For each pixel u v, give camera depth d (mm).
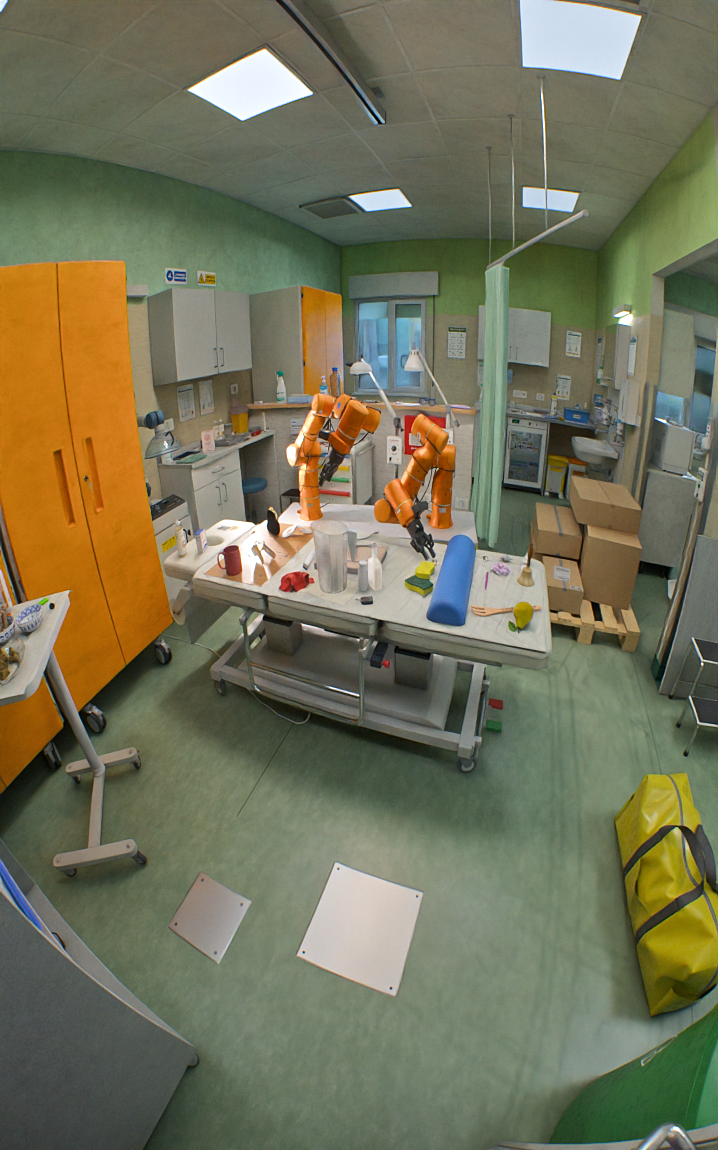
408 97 1631
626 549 2437
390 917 1234
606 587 2593
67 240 1601
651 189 2008
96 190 1650
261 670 2027
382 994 1007
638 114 1252
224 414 3587
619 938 1046
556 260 4351
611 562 2516
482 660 1480
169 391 2855
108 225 1856
